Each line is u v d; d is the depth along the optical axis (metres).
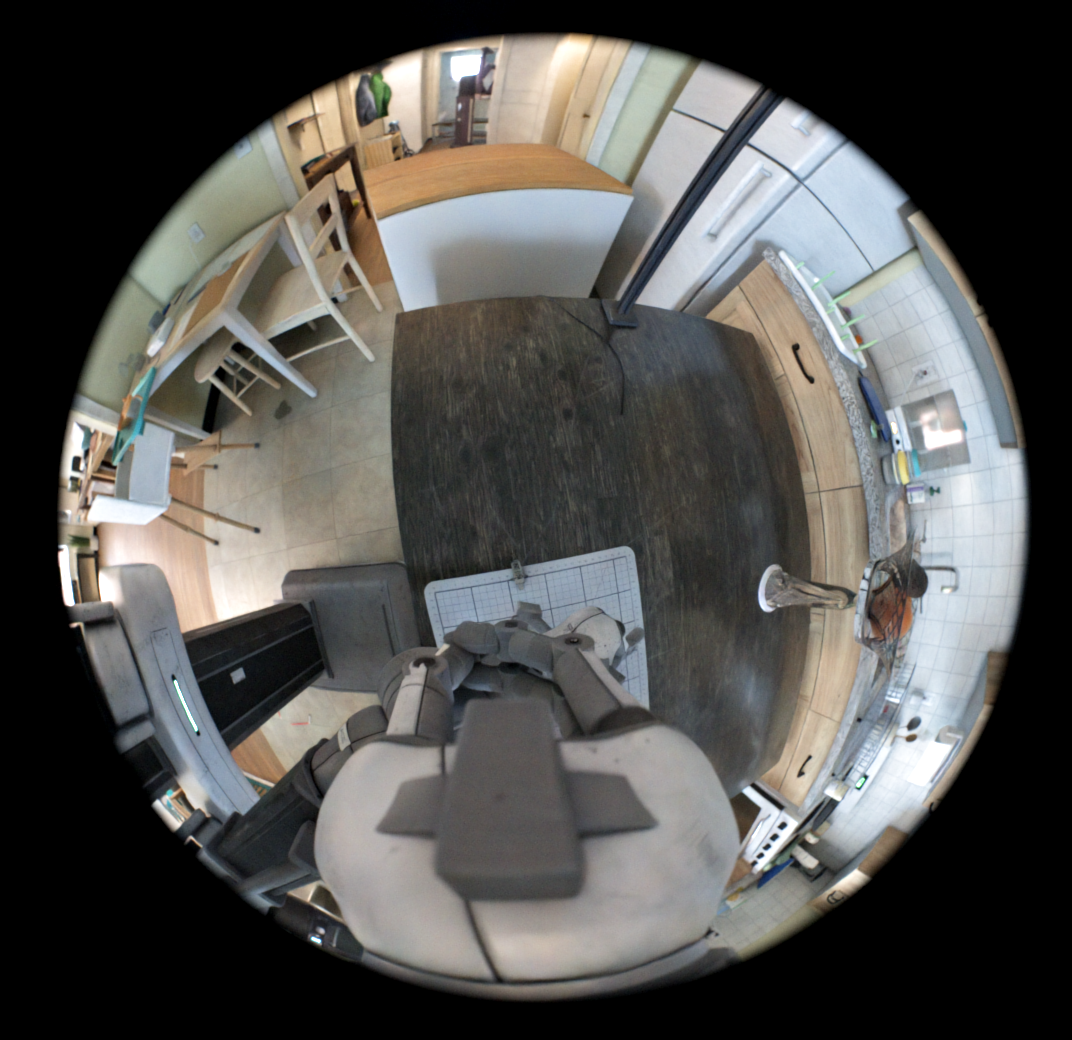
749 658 0.432
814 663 0.502
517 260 0.654
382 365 1.030
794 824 0.274
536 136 0.745
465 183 0.334
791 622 0.461
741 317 0.573
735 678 0.424
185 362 0.441
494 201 0.393
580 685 0.078
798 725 0.502
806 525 0.483
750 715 0.431
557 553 0.379
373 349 1.024
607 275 1.038
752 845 0.390
